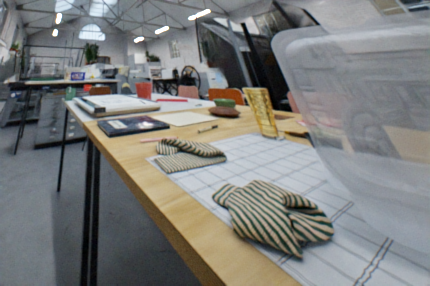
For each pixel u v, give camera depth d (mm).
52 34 16390
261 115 594
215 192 303
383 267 188
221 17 10988
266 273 185
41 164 1914
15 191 1463
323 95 1285
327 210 268
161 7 13275
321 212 233
